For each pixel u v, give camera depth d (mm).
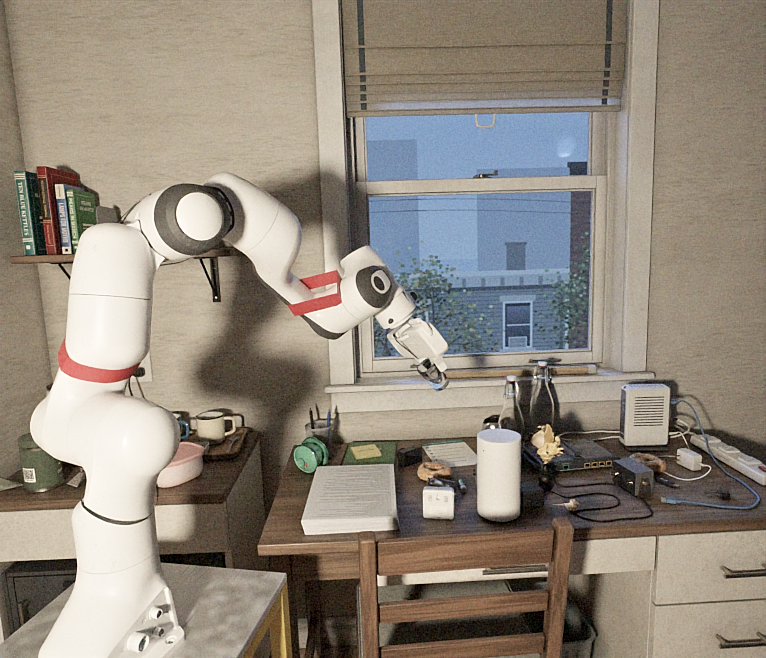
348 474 1395
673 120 1623
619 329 1725
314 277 1082
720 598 1186
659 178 1648
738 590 1185
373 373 1784
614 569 1166
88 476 711
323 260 1649
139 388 1688
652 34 1568
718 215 1671
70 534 1274
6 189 1491
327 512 1193
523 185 1720
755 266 1699
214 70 1558
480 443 1179
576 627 1551
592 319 1800
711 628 1197
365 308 1044
